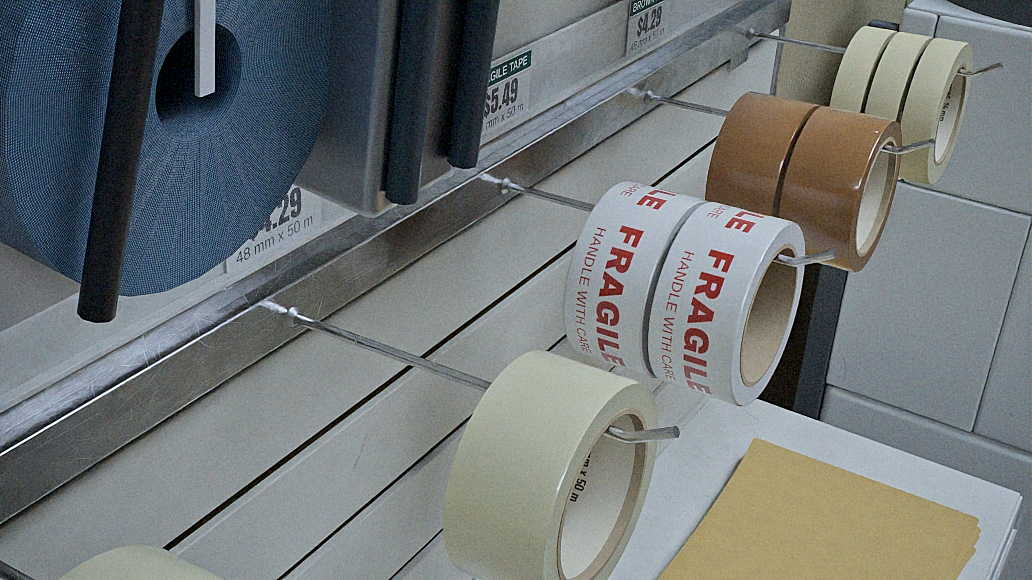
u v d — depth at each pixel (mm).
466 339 769
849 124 783
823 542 1042
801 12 1217
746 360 692
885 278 1290
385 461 727
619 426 546
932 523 1074
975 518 1085
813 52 1293
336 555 710
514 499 481
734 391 642
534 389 500
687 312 630
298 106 272
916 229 1250
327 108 281
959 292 1253
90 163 223
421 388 738
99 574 397
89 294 227
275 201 278
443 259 715
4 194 212
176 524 574
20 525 488
